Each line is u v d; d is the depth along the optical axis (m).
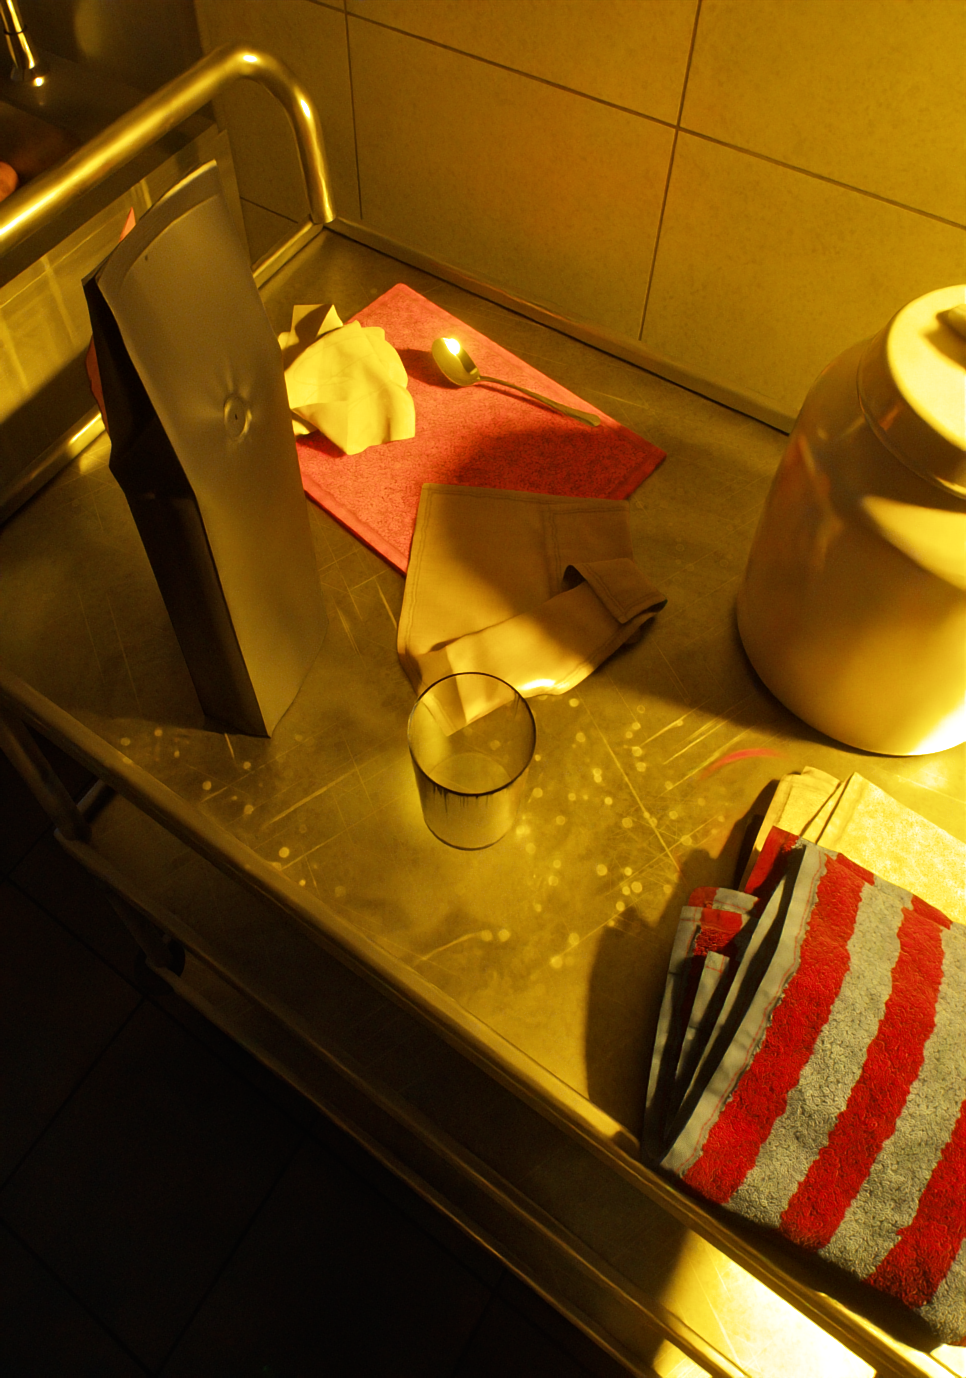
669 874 0.547
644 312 0.801
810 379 0.751
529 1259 1.031
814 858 0.497
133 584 0.663
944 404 0.453
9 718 0.760
